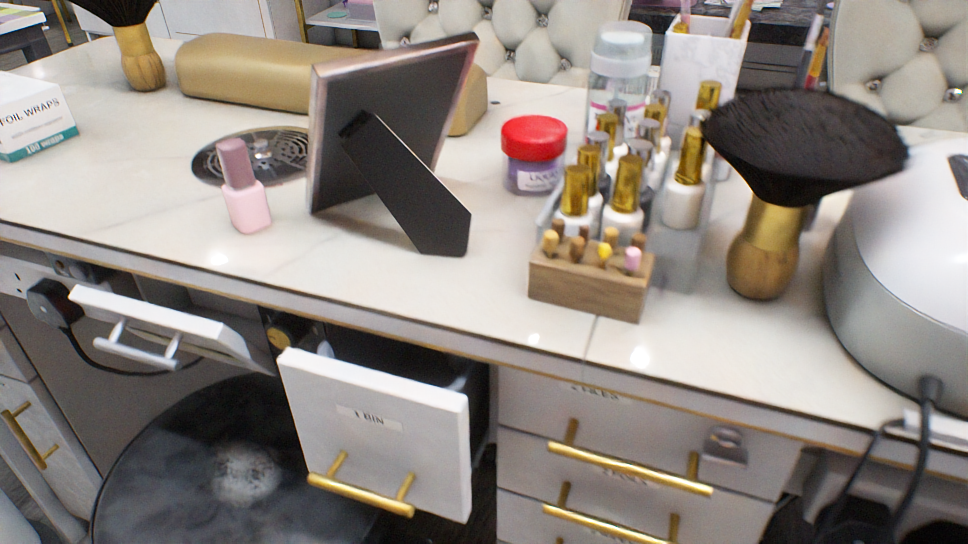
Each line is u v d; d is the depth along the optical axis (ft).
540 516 2.027
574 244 1.471
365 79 1.510
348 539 2.247
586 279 1.487
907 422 1.242
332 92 1.490
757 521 1.685
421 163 1.647
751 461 1.567
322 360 1.623
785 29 7.473
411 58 1.526
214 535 2.204
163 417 2.646
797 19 7.481
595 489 1.848
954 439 1.217
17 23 4.406
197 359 2.440
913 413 1.252
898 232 1.313
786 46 9.004
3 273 2.325
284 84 2.465
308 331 1.894
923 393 1.231
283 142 2.317
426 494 1.747
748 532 1.723
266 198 1.848
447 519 3.896
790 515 3.895
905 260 1.269
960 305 1.186
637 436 1.657
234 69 2.521
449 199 1.675
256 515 2.264
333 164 1.755
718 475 1.636
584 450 1.617
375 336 1.997
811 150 1.230
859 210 1.484
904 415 1.263
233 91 2.569
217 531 2.216
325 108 1.524
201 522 2.244
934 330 1.223
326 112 1.542
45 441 3.154
